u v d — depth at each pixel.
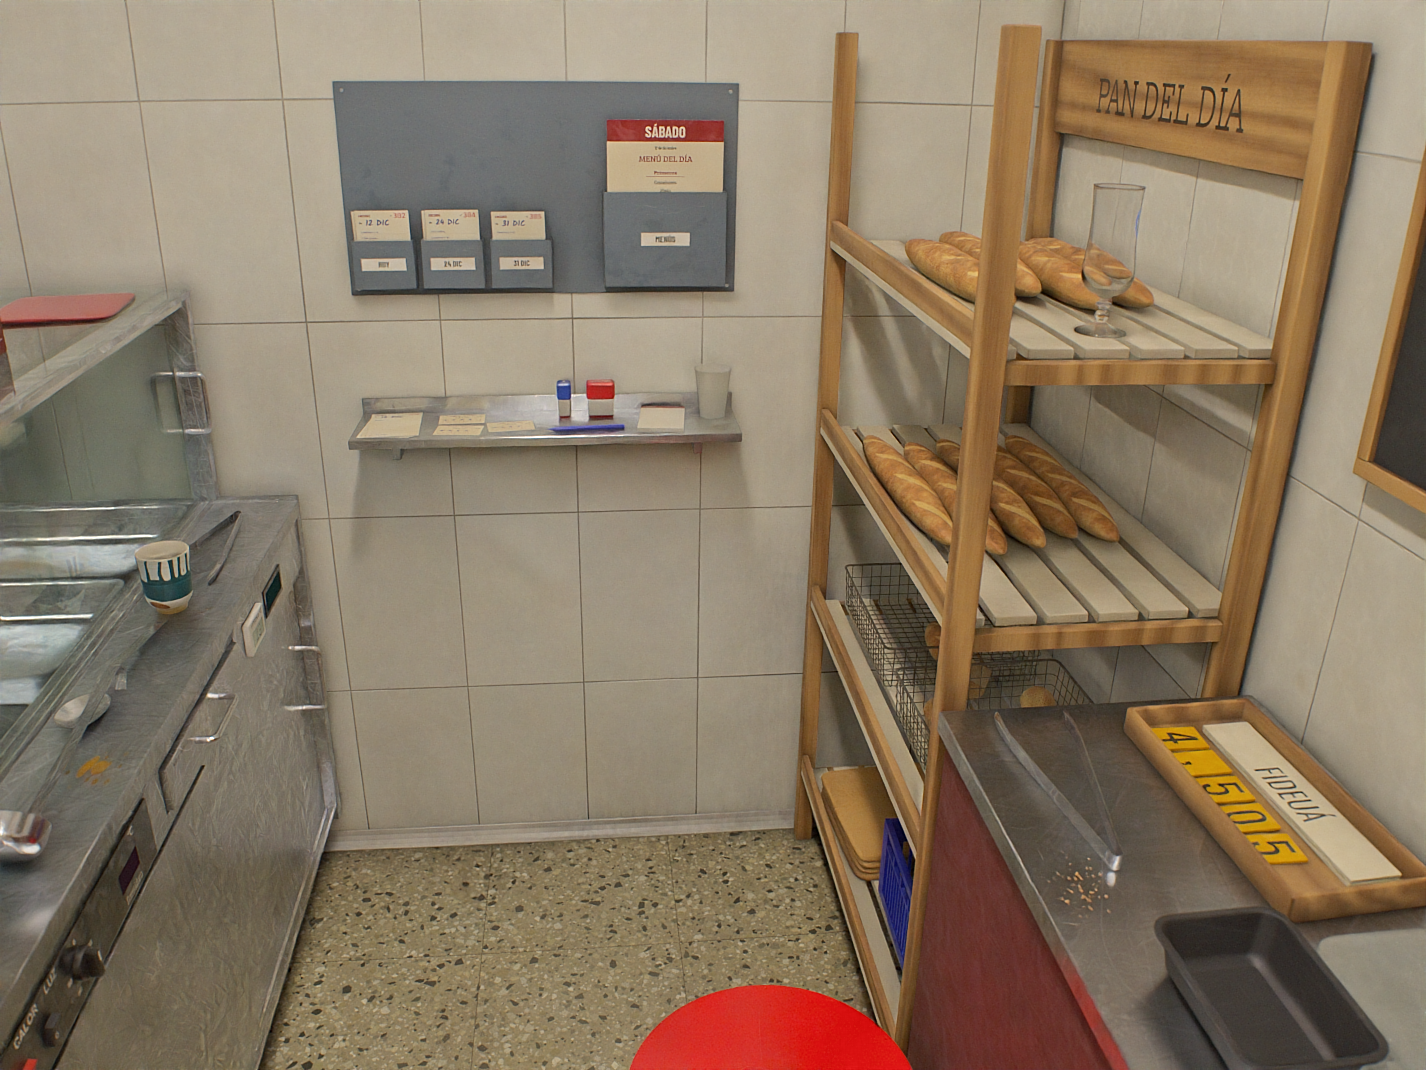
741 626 2.491
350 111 2.001
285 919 2.136
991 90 2.110
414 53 1.980
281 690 2.174
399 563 2.348
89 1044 1.242
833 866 2.233
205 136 1.993
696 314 2.216
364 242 2.059
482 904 2.420
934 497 1.777
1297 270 1.336
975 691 2.007
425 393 2.218
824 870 2.543
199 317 2.114
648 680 2.518
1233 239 1.550
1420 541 1.206
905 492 1.807
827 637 2.238
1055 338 1.417
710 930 2.362
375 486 2.279
